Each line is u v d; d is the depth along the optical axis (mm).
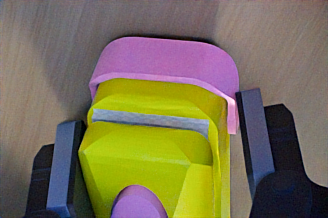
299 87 253
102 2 248
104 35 256
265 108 238
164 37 251
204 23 245
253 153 218
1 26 262
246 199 290
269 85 255
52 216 215
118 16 250
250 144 221
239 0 237
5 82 278
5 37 265
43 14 256
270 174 209
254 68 252
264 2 235
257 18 240
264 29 242
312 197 207
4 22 261
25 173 306
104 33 255
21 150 298
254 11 238
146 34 252
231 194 290
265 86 255
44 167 240
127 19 250
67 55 264
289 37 241
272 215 198
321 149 267
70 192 222
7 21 261
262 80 254
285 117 233
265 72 252
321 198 206
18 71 273
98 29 255
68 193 222
